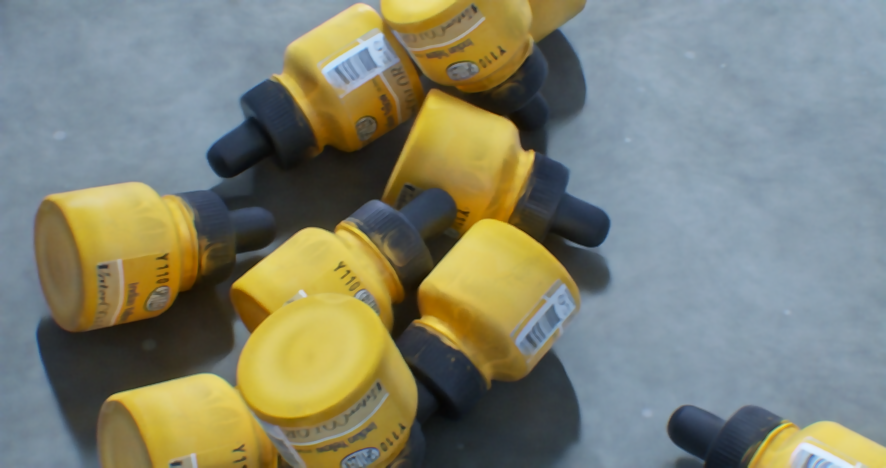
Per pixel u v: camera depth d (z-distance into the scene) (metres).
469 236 0.629
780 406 0.649
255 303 0.607
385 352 0.546
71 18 0.749
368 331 0.549
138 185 0.633
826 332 0.672
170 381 0.586
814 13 0.783
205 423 0.568
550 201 0.661
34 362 0.639
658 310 0.673
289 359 0.553
